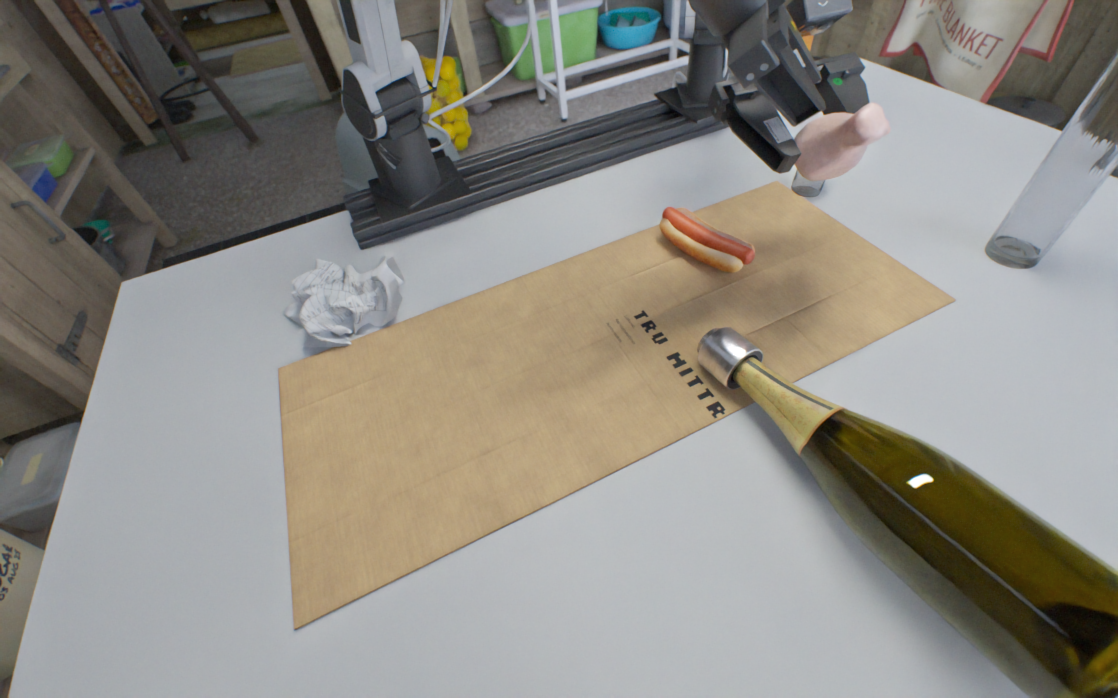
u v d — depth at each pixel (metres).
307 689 0.341
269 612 0.377
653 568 0.375
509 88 2.655
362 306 0.554
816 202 0.665
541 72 2.554
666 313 0.548
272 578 0.394
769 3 0.369
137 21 2.832
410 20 2.647
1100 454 0.404
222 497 0.446
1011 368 0.466
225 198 2.288
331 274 0.598
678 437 0.444
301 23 2.715
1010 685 0.311
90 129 2.488
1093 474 0.394
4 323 1.084
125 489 0.460
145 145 2.773
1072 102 1.680
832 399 0.460
